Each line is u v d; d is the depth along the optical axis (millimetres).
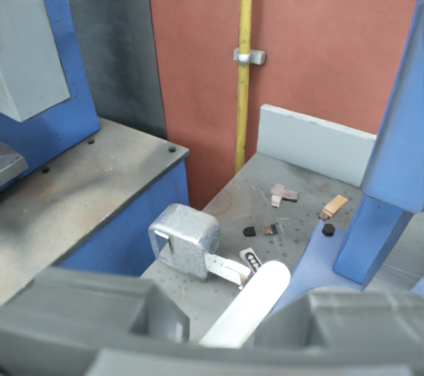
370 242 270
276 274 129
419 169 109
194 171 894
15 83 369
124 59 789
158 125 860
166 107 803
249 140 701
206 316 330
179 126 817
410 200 118
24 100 390
